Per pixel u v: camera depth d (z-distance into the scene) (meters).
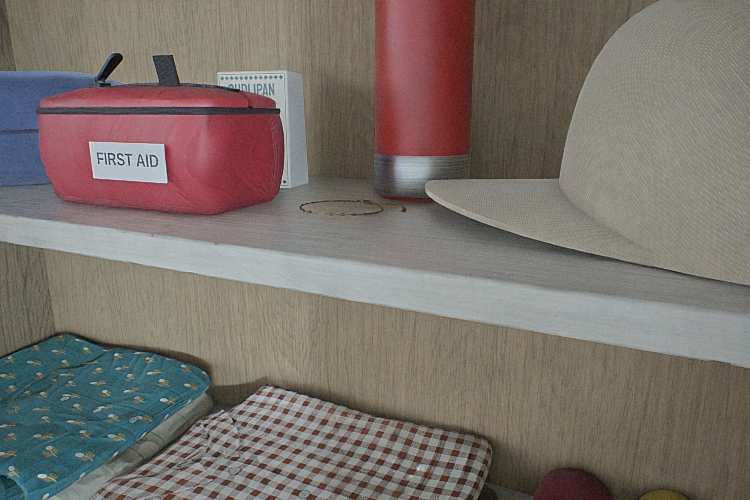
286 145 0.447
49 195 0.418
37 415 0.566
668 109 0.215
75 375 0.660
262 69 0.542
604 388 0.460
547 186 0.290
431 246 0.260
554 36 0.419
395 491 0.460
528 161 0.448
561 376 0.474
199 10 0.561
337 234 0.286
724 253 0.203
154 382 0.602
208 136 0.311
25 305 0.754
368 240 0.273
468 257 0.241
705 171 0.204
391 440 0.514
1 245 0.717
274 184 0.369
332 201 0.387
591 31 0.407
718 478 0.435
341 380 0.583
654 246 0.222
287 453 0.504
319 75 0.516
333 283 0.241
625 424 0.459
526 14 0.424
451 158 0.376
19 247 0.738
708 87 0.206
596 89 0.253
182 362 0.639
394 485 0.467
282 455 0.501
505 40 0.435
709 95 0.205
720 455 0.431
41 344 0.734
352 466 0.489
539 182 0.301
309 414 0.554
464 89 0.373
